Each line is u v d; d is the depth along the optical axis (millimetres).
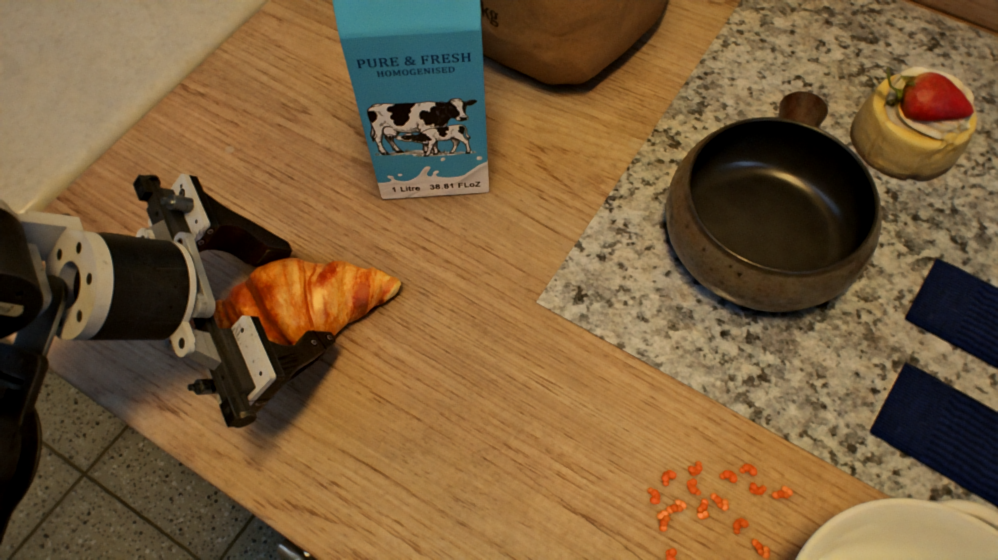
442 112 490
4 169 625
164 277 402
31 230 385
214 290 536
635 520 460
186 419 492
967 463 469
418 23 427
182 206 457
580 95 618
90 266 378
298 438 485
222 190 577
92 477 1358
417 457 479
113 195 575
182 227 460
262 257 510
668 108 609
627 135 598
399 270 542
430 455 479
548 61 579
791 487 468
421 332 519
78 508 1333
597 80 625
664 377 503
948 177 575
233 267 545
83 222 564
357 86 464
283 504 466
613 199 568
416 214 565
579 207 566
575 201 569
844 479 470
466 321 523
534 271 541
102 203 572
